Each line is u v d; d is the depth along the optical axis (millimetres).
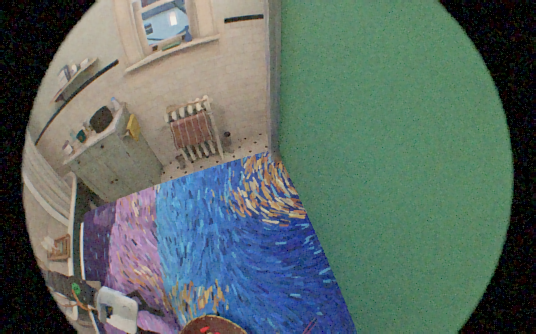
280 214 546
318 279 437
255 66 1265
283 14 259
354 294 333
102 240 471
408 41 87
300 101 360
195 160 1750
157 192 592
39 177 418
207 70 1151
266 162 650
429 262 127
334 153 301
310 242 497
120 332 276
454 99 71
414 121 126
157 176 1509
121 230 504
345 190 299
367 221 252
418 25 64
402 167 161
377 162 202
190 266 458
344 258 359
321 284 428
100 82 755
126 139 1023
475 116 54
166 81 1075
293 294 417
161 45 863
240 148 1813
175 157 1566
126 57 740
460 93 62
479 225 61
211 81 1242
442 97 83
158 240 496
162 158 1659
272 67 379
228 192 589
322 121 305
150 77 981
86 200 1123
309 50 249
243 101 1515
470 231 73
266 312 391
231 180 613
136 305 245
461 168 83
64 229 901
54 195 622
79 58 462
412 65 99
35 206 469
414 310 138
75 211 867
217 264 465
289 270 456
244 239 507
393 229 193
